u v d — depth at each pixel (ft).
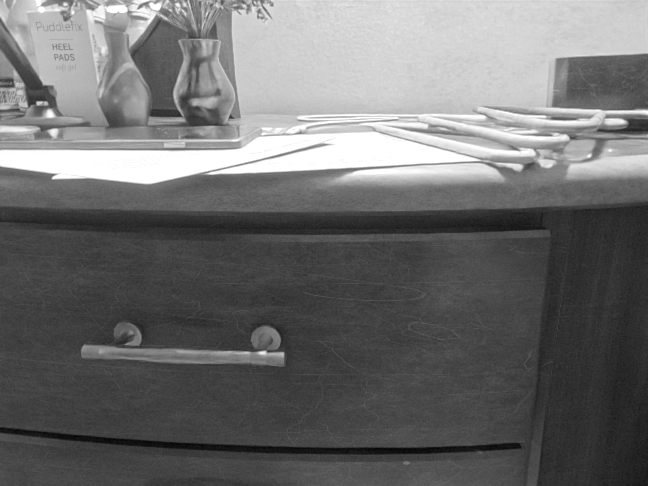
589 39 2.318
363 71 2.764
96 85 2.136
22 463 1.439
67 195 1.143
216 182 1.099
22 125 1.814
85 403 1.336
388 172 1.096
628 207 1.245
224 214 1.149
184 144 1.346
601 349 1.359
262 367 1.244
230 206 1.115
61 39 2.111
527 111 1.796
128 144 1.356
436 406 1.271
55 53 2.137
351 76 2.798
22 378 1.346
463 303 1.190
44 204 1.167
